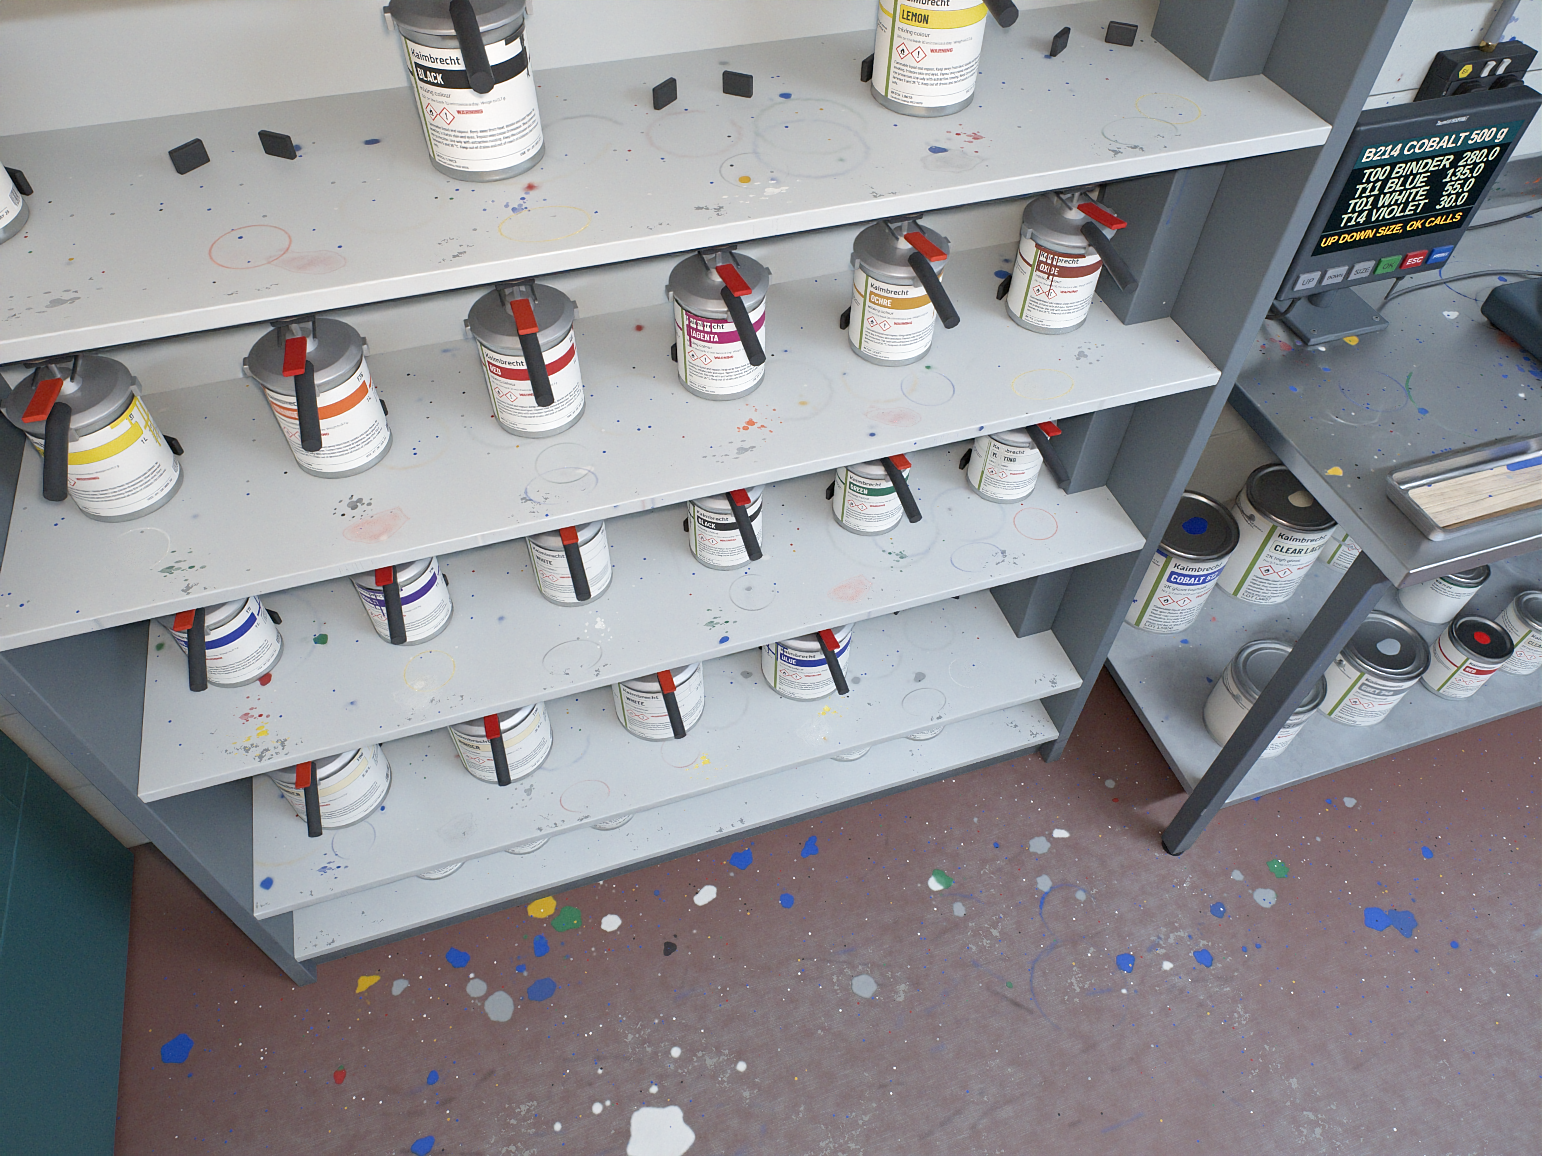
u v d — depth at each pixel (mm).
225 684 1340
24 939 1463
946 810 2000
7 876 1458
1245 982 1802
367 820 1640
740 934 1837
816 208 934
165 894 1862
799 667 1718
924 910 1872
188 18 965
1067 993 1784
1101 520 1570
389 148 986
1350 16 1005
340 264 864
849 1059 1708
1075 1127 1650
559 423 1191
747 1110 1656
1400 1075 1710
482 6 857
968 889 1899
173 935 1816
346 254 874
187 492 1131
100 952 1663
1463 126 1294
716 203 936
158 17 957
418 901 1744
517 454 1180
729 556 1466
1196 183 1212
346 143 991
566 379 1158
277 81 1027
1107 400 1269
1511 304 1489
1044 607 1842
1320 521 1929
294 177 950
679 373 1257
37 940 1494
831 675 1633
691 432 1209
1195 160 1029
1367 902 1899
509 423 1187
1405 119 1258
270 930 1598
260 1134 1620
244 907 1515
